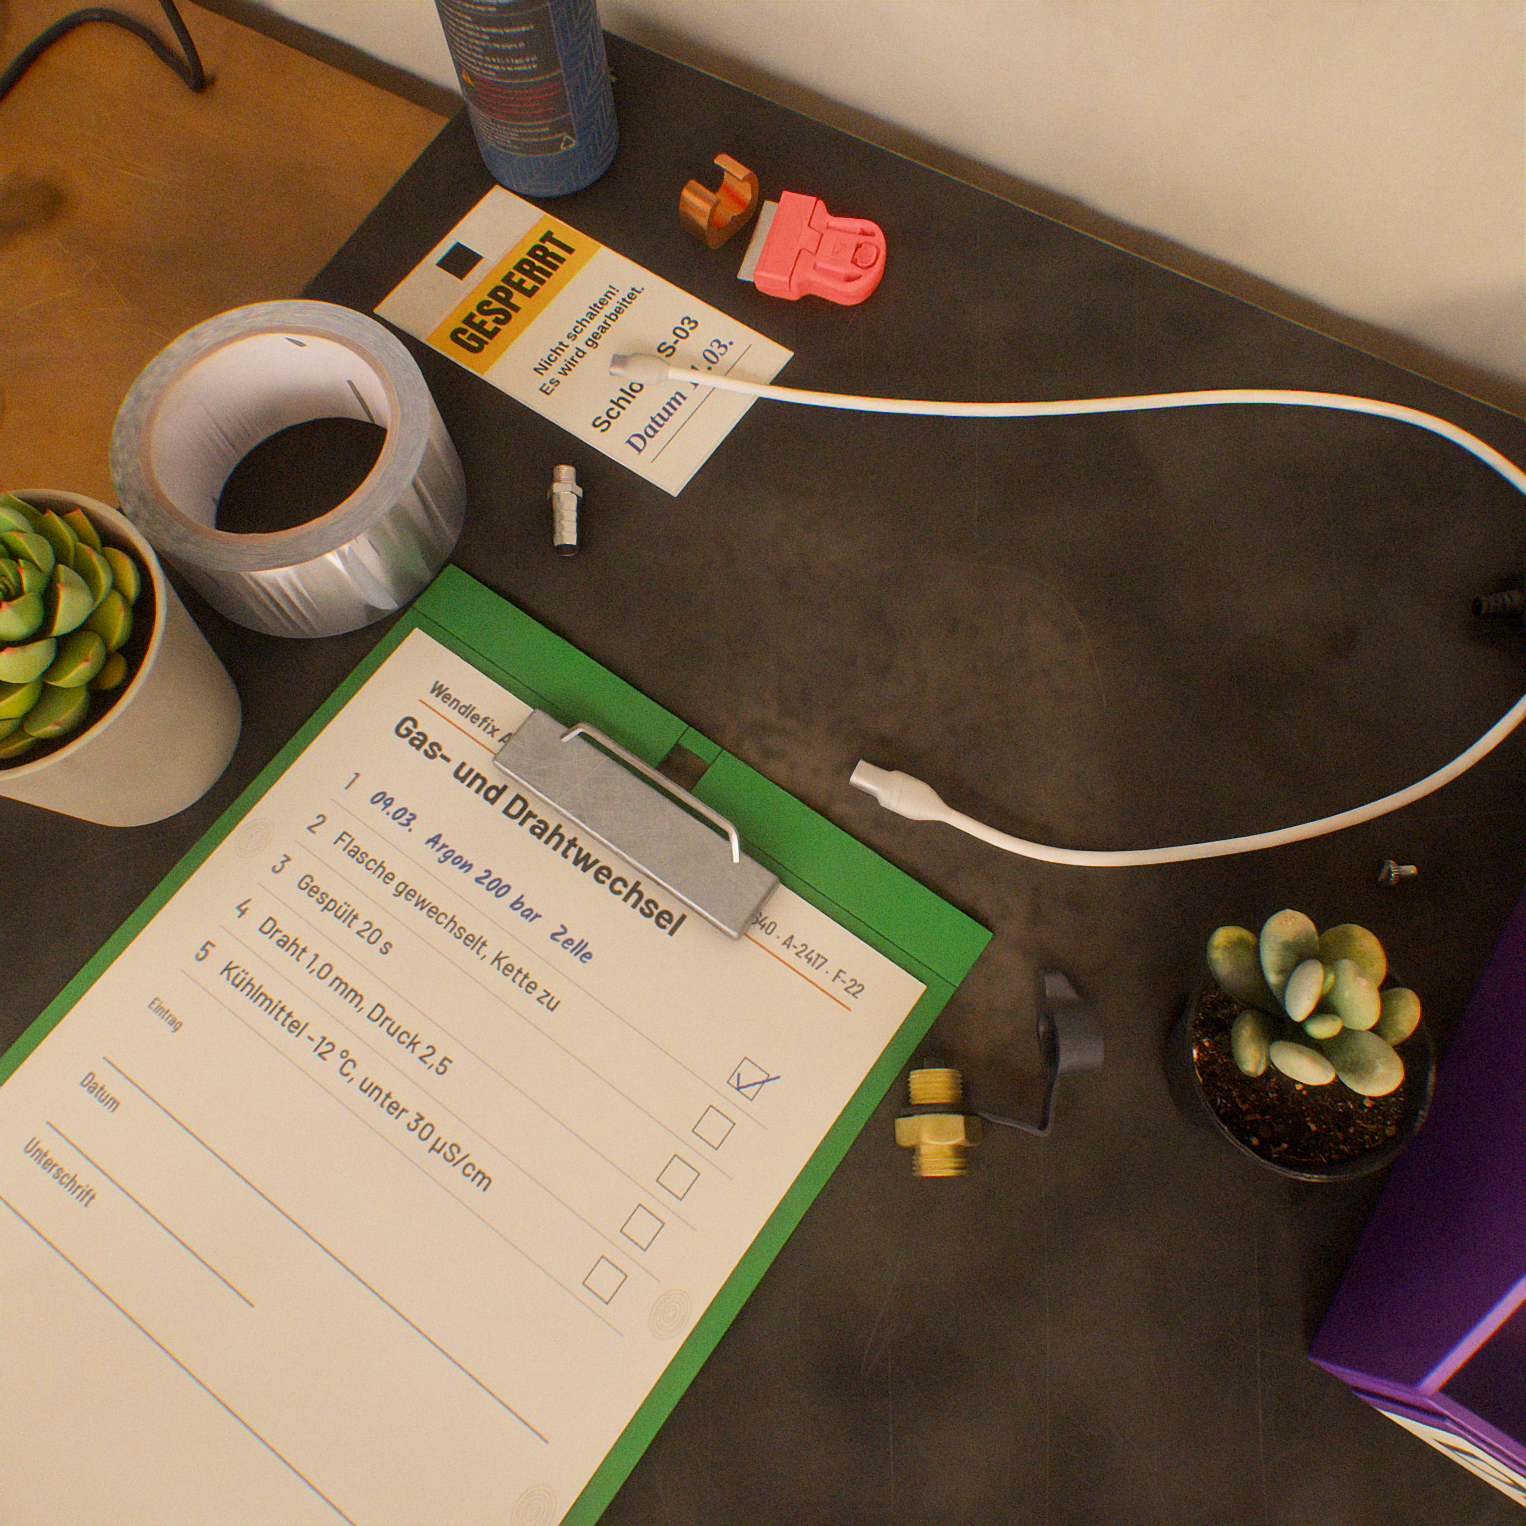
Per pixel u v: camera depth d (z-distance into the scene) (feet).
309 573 1.297
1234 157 1.546
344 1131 1.224
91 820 1.312
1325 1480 1.118
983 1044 1.255
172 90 2.154
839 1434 1.138
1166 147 1.584
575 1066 1.240
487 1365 1.150
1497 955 1.260
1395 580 1.423
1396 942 1.281
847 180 1.638
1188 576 1.430
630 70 1.711
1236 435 1.493
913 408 1.498
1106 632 1.408
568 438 1.510
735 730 1.376
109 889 1.328
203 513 1.445
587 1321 1.161
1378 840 1.319
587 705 1.379
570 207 1.632
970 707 1.380
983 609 1.420
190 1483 1.122
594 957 1.277
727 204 1.596
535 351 1.549
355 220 2.049
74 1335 1.165
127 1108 1.235
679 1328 1.157
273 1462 1.126
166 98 2.148
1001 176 1.762
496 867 1.312
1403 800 1.316
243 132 2.119
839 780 1.354
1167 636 1.404
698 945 1.280
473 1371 1.148
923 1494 1.120
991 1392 1.147
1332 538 1.443
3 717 1.118
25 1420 1.142
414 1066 1.244
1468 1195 1.039
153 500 1.307
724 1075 1.235
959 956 1.276
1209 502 1.462
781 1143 1.211
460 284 1.588
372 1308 1.168
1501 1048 1.135
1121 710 1.375
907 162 1.646
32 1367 1.157
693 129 1.673
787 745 1.369
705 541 1.458
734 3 1.748
